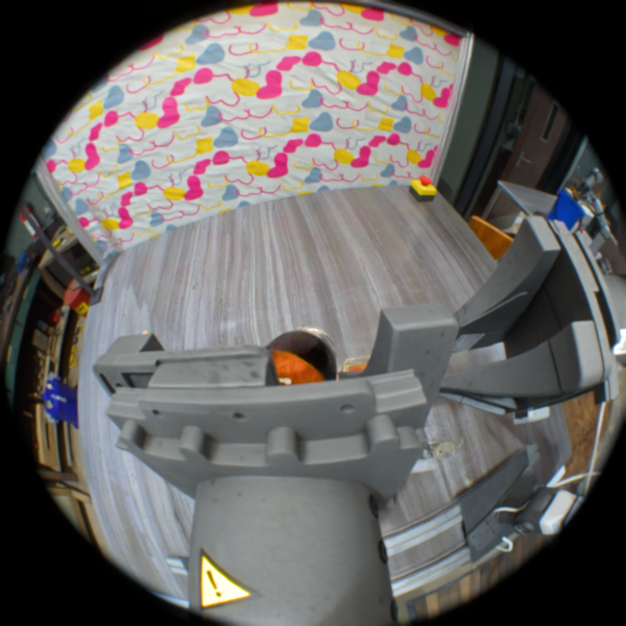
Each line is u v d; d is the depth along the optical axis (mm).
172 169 486
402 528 287
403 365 62
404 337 57
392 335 58
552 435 340
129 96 234
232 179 594
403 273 562
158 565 204
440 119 516
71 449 923
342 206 684
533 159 1124
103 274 583
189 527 283
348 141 576
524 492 249
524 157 1083
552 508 122
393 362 61
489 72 707
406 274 561
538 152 1048
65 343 1391
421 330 57
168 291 540
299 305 519
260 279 552
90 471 293
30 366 875
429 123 533
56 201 310
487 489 280
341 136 556
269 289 538
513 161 1135
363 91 427
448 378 109
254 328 493
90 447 326
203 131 428
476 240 639
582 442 905
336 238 615
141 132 344
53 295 1313
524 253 70
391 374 51
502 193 1442
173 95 300
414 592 608
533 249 63
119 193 457
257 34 224
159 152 422
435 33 215
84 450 317
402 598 590
